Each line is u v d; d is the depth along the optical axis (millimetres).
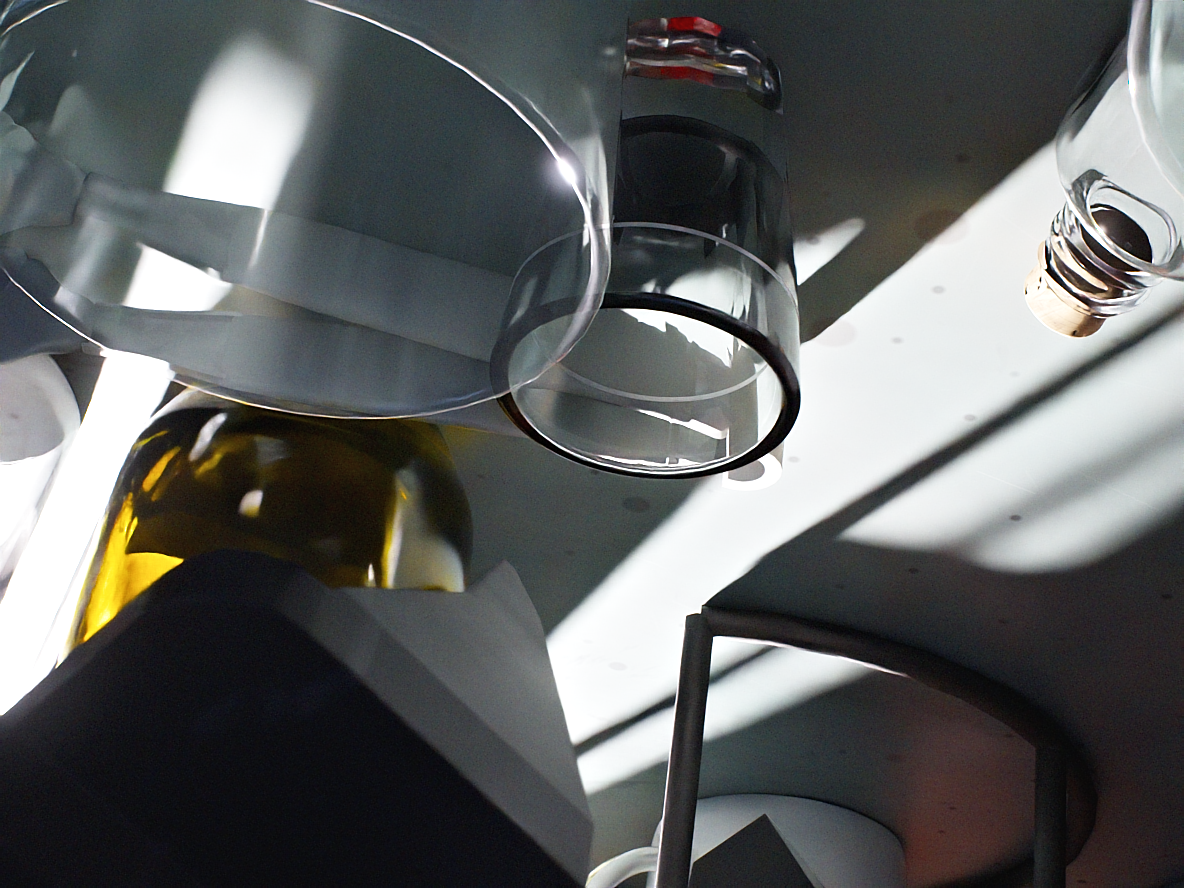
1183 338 361
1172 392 375
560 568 467
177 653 104
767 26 308
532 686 137
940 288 358
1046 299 318
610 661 505
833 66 313
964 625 464
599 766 564
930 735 518
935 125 322
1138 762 515
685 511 437
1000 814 555
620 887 647
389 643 108
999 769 530
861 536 436
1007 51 306
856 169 333
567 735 133
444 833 108
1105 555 429
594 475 429
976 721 507
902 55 309
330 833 108
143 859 108
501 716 117
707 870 199
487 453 427
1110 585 439
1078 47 303
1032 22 300
